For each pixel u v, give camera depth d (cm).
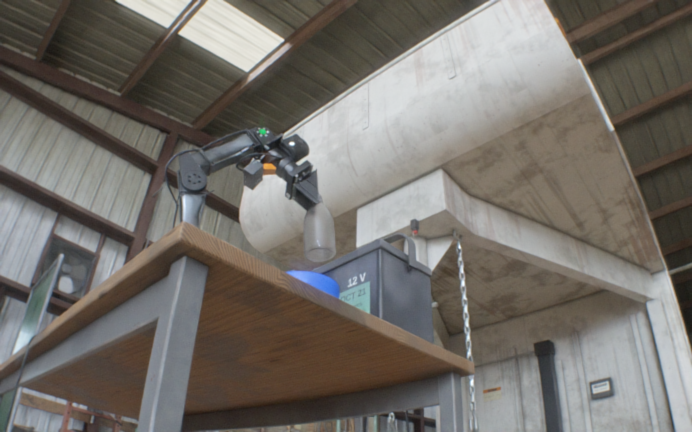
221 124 831.2
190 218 101.1
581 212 234.7
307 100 798.4
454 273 297.7
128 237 633.1
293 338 74.1
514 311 349.6
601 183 212.9
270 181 268.4
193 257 52.2
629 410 265.8
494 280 305.0
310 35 629.8
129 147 674.7
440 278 304.2
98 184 633.7
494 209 230.5
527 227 237.1
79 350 72.7
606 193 219.4
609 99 764.1
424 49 218.4
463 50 196.8
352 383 97.9
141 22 589.3
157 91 726.0
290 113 831.0
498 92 178.9
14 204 522.3
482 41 190.3
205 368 93.2
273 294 59.8
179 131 765.5
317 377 94.5
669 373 247.4
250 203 274.5
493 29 188.5
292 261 290.4
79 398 145.3
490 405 340.7
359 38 675.3
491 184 218.9
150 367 46.0
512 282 307.0
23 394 442.8
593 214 235.7
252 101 784.7
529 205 231.8
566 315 329.0
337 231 259.3
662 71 694.9
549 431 288.9
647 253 269.2
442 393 88.0
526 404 320.6
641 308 289.0
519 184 217.7
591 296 320.6
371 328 69.8
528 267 288.5
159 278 57.3
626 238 254.9
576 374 303.8
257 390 107.7
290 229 260.7
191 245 50.1
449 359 84.8
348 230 258.1
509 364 345.2
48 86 607.8
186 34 625.2
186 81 715.8
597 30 640.2
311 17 628.2
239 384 103.5
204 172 111.8
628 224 242.2
